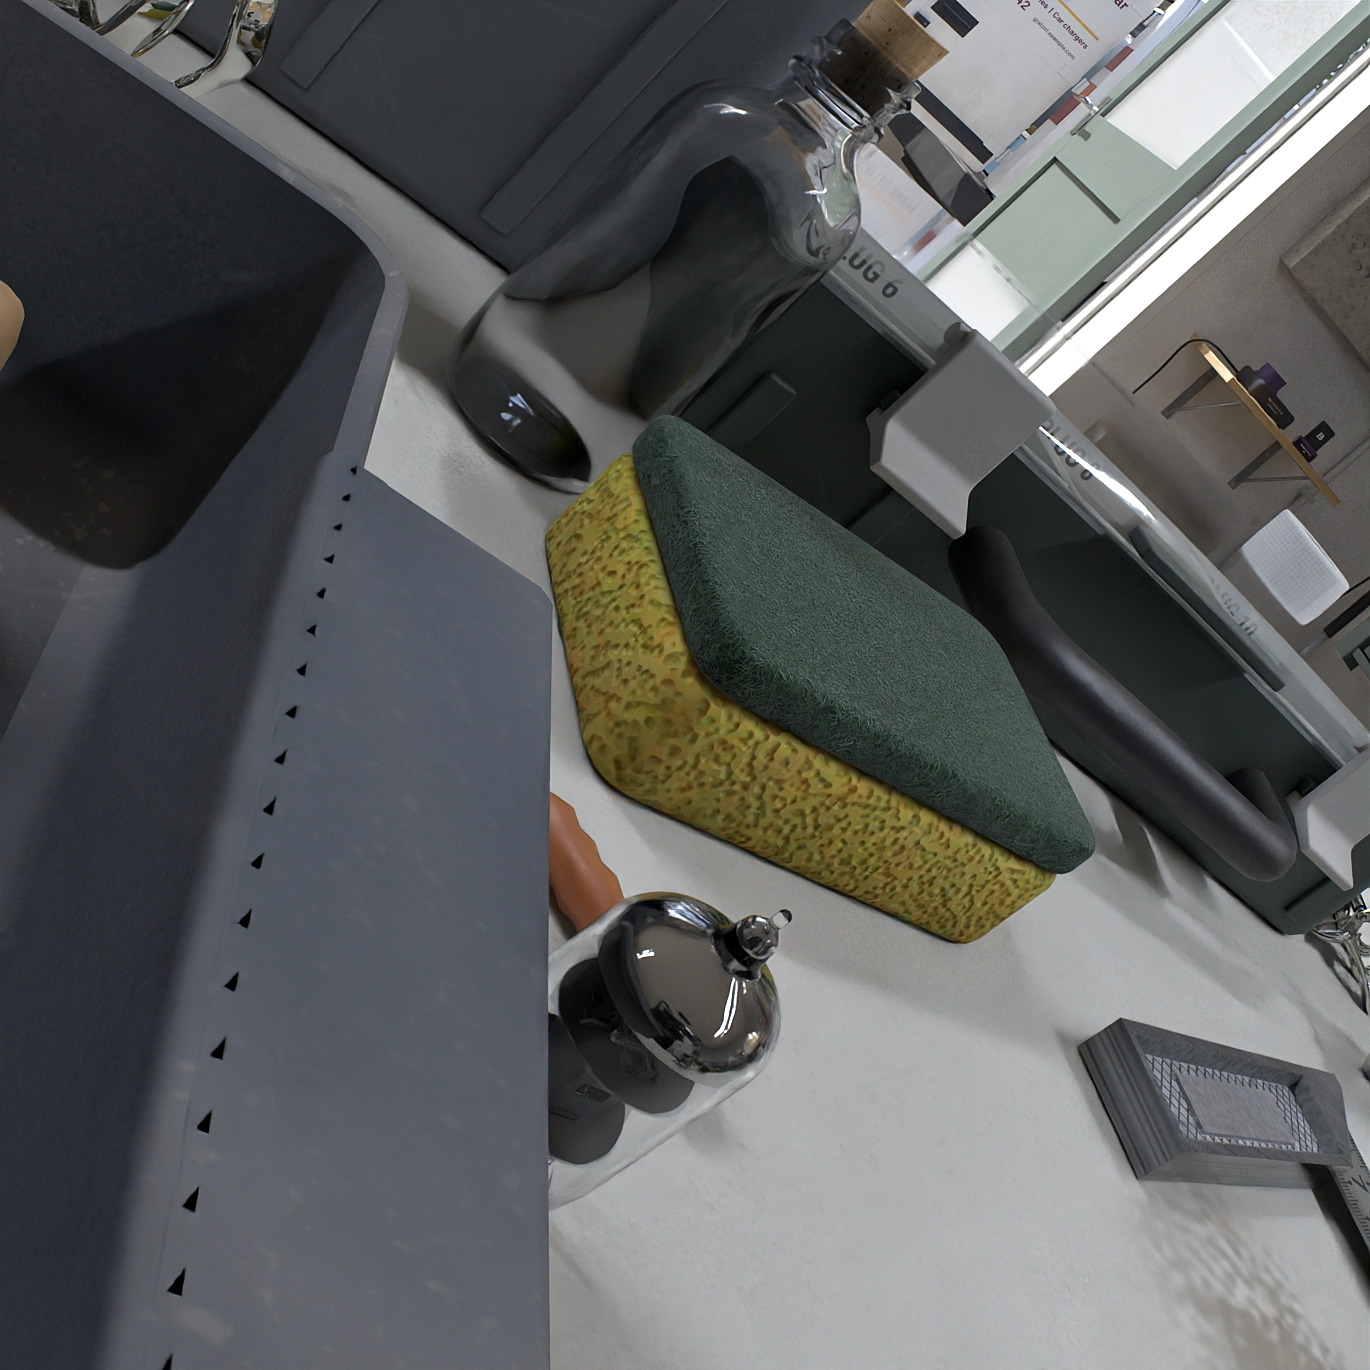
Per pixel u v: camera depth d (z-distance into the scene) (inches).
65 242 5.54
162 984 2.67
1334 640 125.02
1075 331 113.23
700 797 7.87
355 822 3.29
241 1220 2.33
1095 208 123.02
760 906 8.08
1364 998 16.80
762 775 7.84
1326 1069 14.02
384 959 3.05
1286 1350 8.93
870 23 8.36
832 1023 7.78
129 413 6.03
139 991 2.78
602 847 7.37
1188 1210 9.37
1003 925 10.33
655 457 8.45
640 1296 5.37
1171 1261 8.68
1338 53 101.24
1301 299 106.13
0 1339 2.40
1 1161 2.97
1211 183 108.13
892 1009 8.35
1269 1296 9.32
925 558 12.68
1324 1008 15.51
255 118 10.58
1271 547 21.79
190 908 2.81
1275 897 15.49
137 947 3.04
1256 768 14.31
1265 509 117.86
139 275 5.68
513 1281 2.67
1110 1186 8.78
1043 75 236.94
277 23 10.55
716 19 10.72
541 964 3.44
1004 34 232.43
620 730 7.64
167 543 5.81
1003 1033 9.17
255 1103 2.53
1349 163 99.09
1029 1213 7.85
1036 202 137.64
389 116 11.09
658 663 7.57
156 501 6.07
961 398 11.37
